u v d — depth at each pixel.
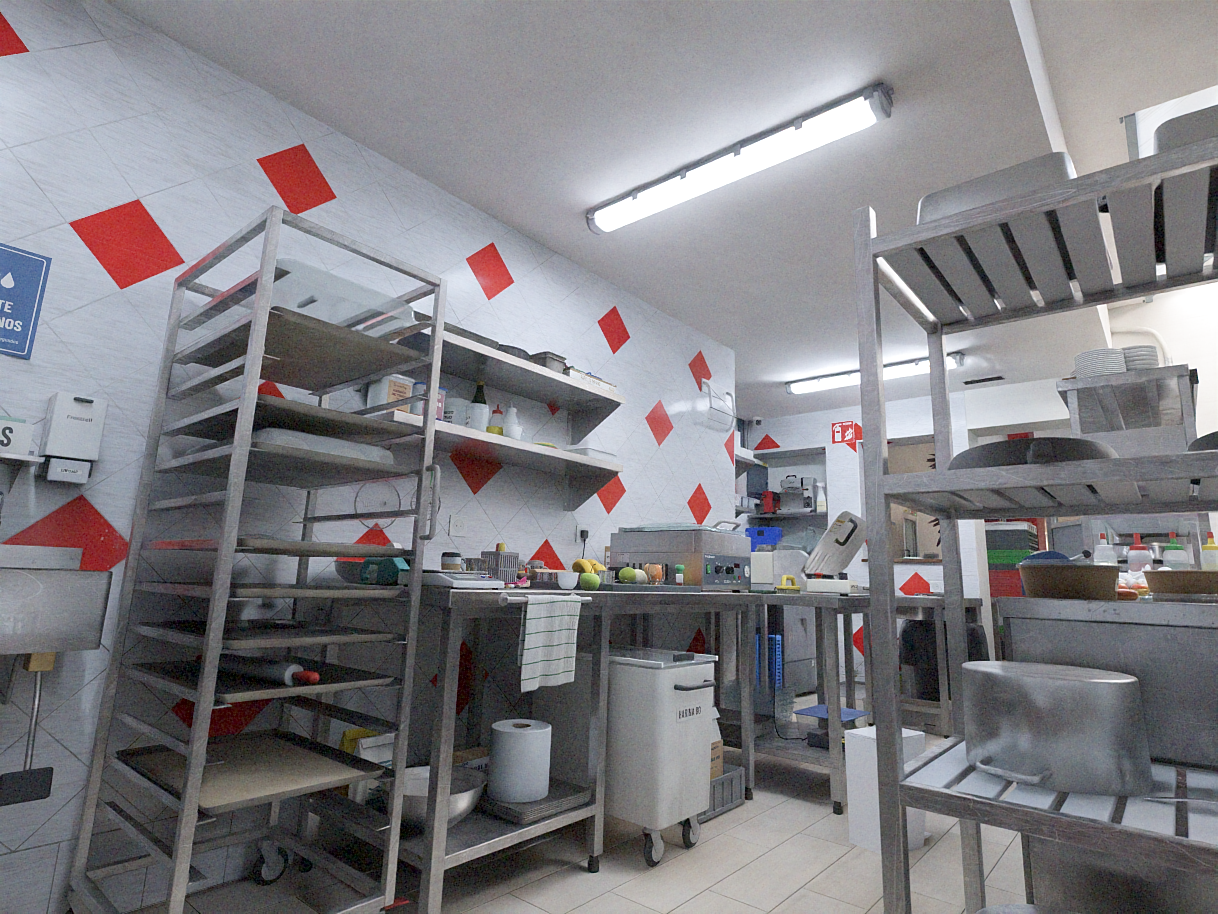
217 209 2.081
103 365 1.812
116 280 1.856
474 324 2.832
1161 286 1.194
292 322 1.556
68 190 1.793
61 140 1.792
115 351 1.836
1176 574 1.389
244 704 1.993
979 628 4.574
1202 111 0.924
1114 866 1.134
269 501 2.110
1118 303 4.704
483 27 1.952
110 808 1.578
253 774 1.569
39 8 1.786
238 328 1.598
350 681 1.660
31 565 1.644
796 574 3.144
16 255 1.692
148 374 1.891
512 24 1.938
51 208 1.760
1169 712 1.124
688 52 2.020
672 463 3.868
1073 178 0.929
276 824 1.948
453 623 1.739
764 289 3.620
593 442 3.347
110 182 1.869
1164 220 1.008
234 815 1.942
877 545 1.012
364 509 2.356
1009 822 0.849
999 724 0.989
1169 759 1.113
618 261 3.356
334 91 2.232
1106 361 2.598
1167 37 2.461
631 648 2.632
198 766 1.282
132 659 1.793
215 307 1.747
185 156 2.026
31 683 1.632
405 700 1.633
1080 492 1.059
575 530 3.179
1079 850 1.167
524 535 2.925
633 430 3.613
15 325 1.676
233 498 1.380
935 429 1.392
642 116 2.304
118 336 1.845
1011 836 2.472
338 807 1.684
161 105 1.990
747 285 3.578
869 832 2.306
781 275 3.450
